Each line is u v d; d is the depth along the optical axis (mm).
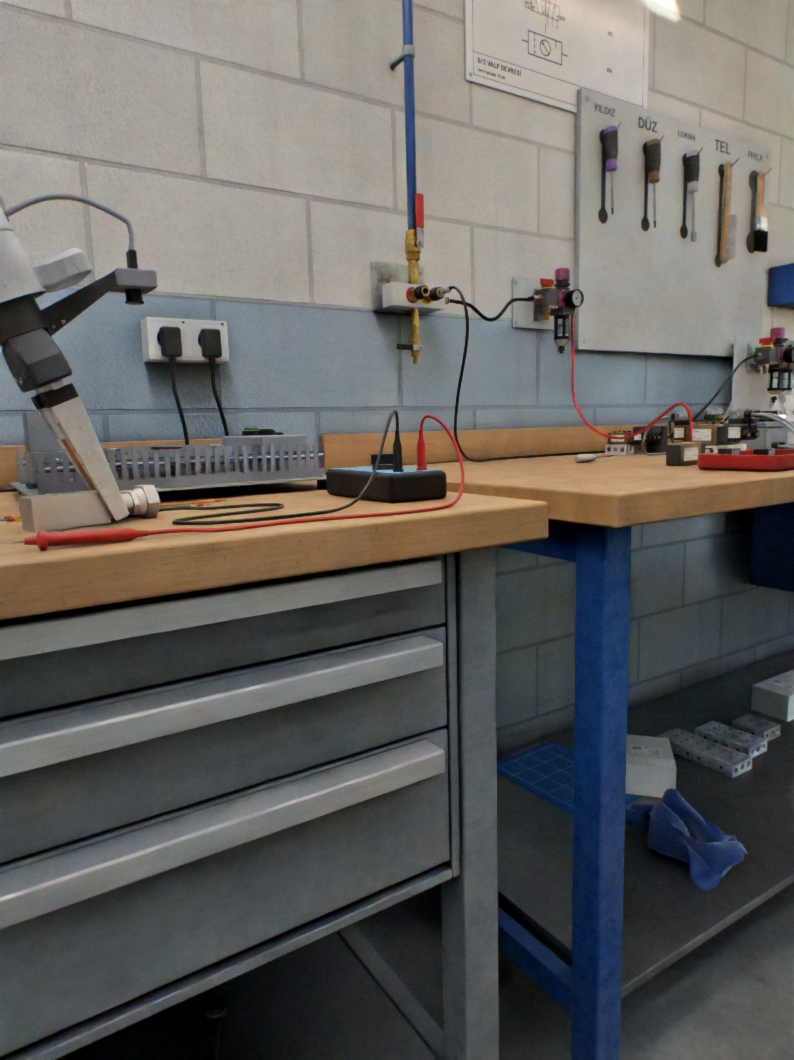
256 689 599
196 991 638
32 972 559
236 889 648
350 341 1423
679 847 1249
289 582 607
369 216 1415
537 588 1786
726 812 1423
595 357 1805
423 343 1518
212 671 612
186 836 582
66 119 1111
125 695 576
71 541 524
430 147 1473
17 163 1083
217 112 1234
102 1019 601
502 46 1538
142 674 580
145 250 1195
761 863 1258
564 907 1158
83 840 573
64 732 520
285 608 606
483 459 1552
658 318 1892
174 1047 916
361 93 1376
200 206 1236
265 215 1300
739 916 1143
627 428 1872
